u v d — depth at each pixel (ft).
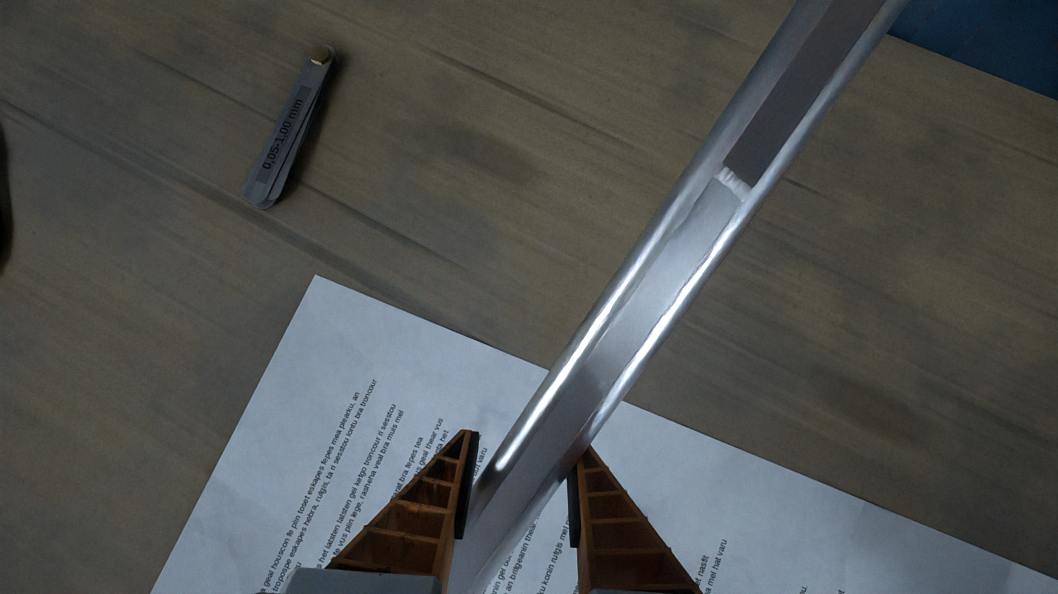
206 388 0.909
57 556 0.861
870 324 0.872
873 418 0.839
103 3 1.101
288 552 0.841
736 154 0.381
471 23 1.041
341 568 0.341
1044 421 0.825
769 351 0.871
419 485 0.425
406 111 1.006
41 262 0.979
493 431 0.865
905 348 0.860
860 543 0.799
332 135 1.004
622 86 0.993
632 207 0.939
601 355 0.422
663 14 1.022
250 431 0.886
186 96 1.040
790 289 0.892
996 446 0.821
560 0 1.042
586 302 0.906
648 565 0.372
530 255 0.930
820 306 0.883
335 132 1.005
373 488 0.855
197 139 1.018
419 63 1.028
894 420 0.837
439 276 0.931
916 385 0.847
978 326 0.862
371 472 0.861
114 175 1.010
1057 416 0.825
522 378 0.881
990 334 0.858
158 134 1.025
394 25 1.050
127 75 1.059
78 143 1.030
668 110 0.977
